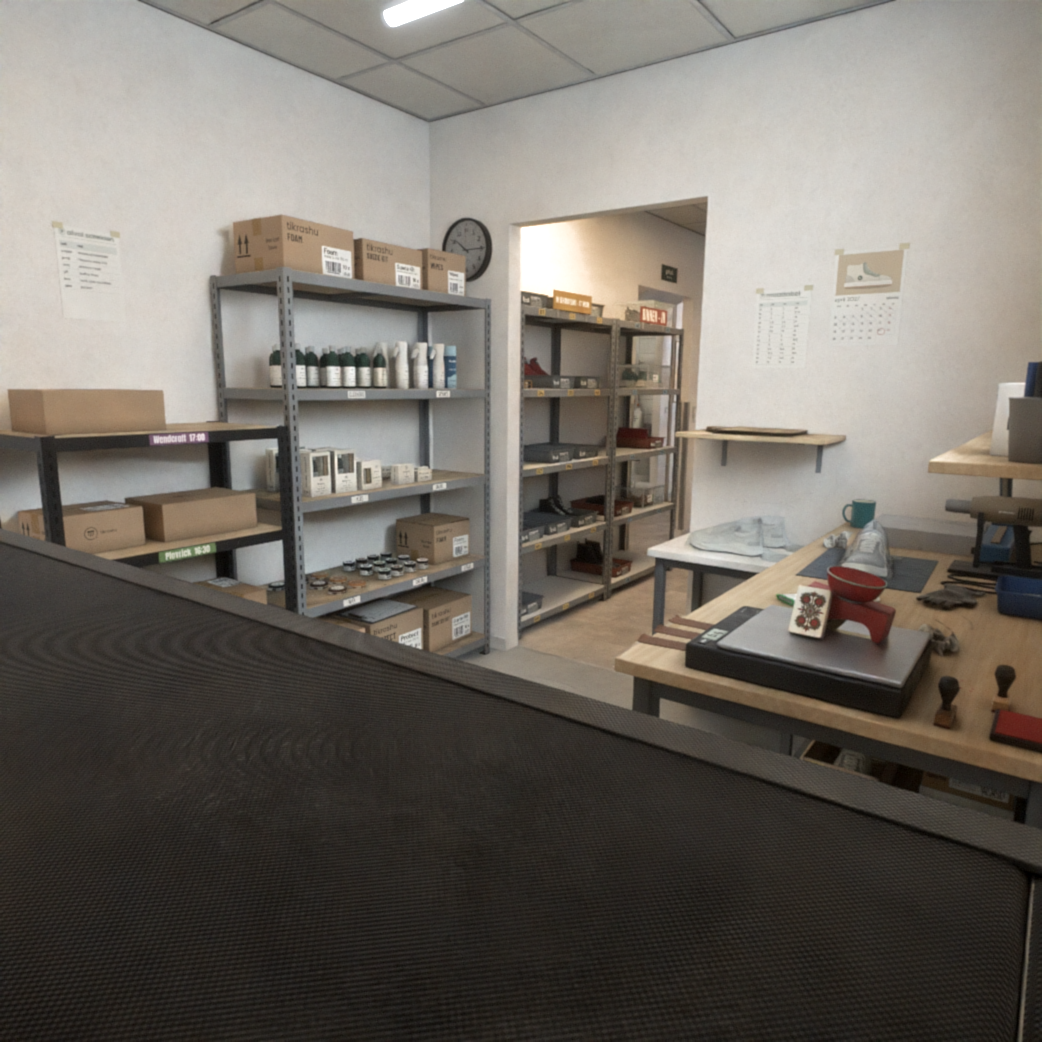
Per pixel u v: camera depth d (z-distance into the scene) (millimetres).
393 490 3257
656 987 107
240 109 2979
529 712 196
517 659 3882
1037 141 2405
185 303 2887
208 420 3019
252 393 2893
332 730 184
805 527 2996
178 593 297
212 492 2821
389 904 124
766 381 3003
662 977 109
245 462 3177
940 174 2567
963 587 1886
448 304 3790
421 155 3789
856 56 2663
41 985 107
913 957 114
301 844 139
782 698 1234
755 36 2839
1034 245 2445
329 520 3581
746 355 3035
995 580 1993
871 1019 102
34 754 172
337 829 144
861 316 2766
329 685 212
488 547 3851
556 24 2756
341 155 3394
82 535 2349
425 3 2522
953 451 1238
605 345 5474
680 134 3065
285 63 3116
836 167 2749
